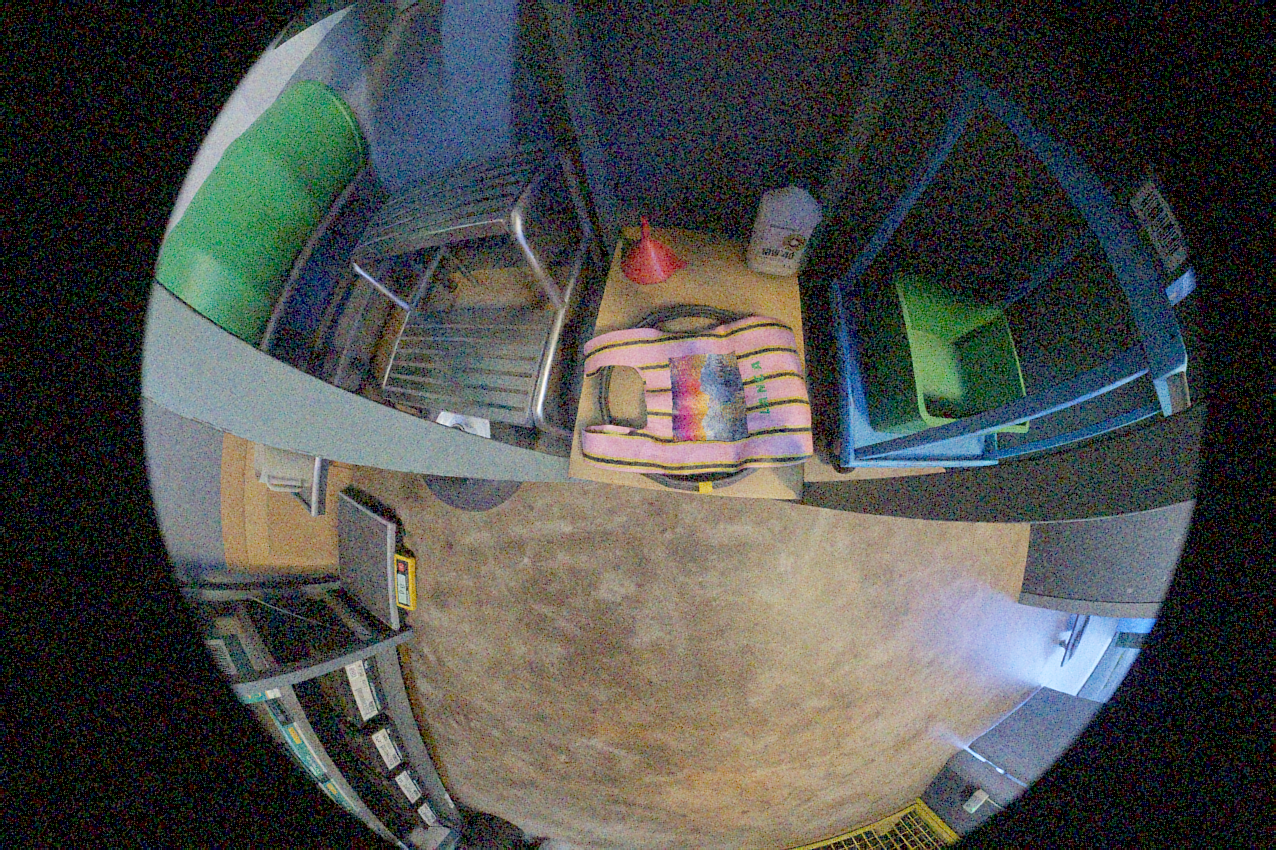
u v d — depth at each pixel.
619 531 0.609
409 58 0.150
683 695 0.483
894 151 0.333
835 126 0.331
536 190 0.335
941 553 0.556
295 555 0.310
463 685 0.449
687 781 0.363
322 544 0.432
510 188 0.328
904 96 0.225
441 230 0.312
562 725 0.436
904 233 0.506
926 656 0.454
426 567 0.560
